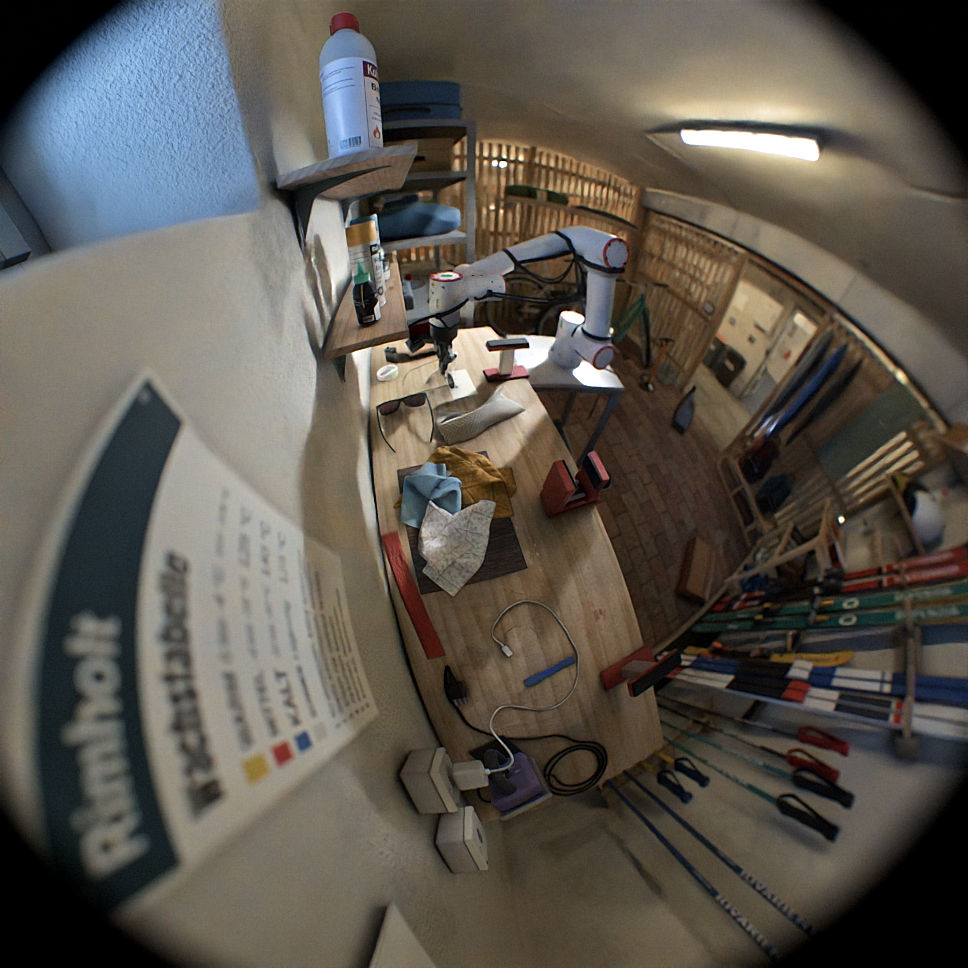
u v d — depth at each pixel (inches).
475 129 11.27
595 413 78.13
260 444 7.32
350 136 3.45
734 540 52.70
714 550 48.55
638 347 105.98
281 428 9.09
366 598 14.53
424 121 9.24
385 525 23.05
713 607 41.84
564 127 17.48
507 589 20.27
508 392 31.92
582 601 19.39
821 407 16.53
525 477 25.78
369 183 9.82
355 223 12.19
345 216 16.53
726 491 62.13
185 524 2.74
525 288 98.44
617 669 15.06
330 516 12.98
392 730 7.92
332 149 3.90
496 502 24.22
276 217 5.35
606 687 14.22
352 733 4.78
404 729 9.27
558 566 21.20
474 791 8.69
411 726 10.68
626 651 16.26
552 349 40.42
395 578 20.53
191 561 2.63
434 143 13.48
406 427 28.90
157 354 2.03
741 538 52.64
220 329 4.32
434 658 16.97
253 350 6.67
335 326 16.16
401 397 31.41
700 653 31.36
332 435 15.81
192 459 3.27
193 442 3.33
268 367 8.11
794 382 23.20
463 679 15.98
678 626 42.35
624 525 58.68
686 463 68.88
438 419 29.29
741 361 84.67
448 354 27.28
